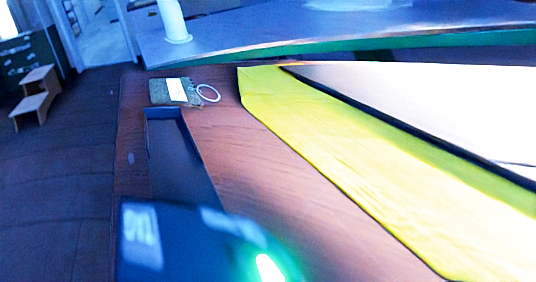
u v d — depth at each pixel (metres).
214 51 0.503
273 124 0.226
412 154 0.204
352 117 0.230
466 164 0.201
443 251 0.164
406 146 0.209
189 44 0.580
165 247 0.108
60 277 0.762
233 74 0.306
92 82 1.727
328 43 0.480
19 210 0.978
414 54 1.089
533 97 0.250
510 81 0.265
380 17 0.523
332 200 0.179
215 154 0.209
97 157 1.014
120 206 0.124
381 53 0.742
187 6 1.551
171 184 0.171
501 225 0.176
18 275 0.819
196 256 0.104
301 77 0.268
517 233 0.174
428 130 0.207
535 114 0.223
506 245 0.169
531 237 0.173
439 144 0.207
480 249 0.167
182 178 0.173
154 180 0.176
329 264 0.159
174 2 0.596
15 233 0.917
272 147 0.208
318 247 0.163
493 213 0.180
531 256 0.167
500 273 0.161
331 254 0.161
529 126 0.214
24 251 0.857
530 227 0.176
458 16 0.491
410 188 0.186
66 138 1.203
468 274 0.159
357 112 0.235
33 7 1.731
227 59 0.506
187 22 0.785
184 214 0.114
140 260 0.107
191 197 0.161
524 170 0.188
